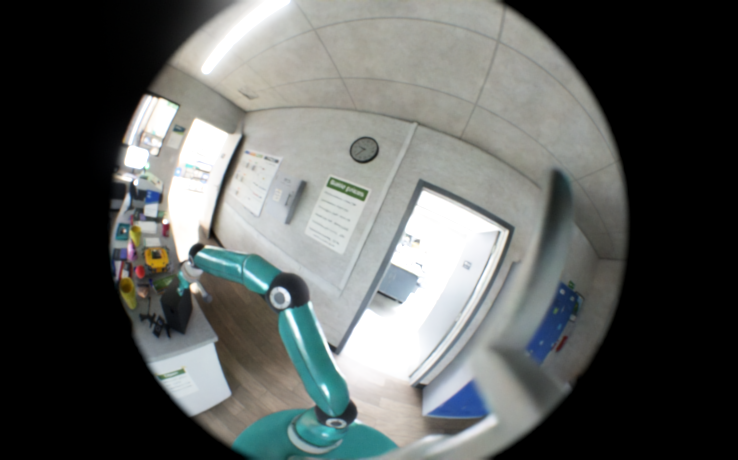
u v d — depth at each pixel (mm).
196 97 964
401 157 1388
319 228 1571
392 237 1400
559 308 542
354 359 1470
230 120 2031
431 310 2166
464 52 410
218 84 1073
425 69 694
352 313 1446
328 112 1661
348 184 1523
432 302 4498
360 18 370
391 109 1329
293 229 1655
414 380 1236
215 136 4224
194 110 1107
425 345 1577
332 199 1554
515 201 1124
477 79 556
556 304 565
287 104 1775
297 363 208
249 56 663
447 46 426
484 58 370
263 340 1136
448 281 2128
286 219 1592
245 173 1959
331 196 1559
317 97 1474
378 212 1425
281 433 111
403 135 1424
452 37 342
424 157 1366
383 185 1445
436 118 1173
